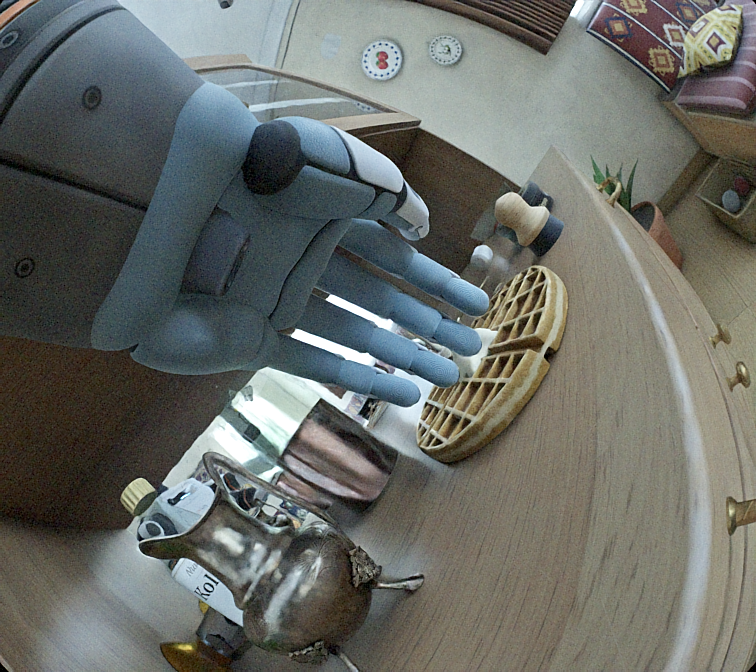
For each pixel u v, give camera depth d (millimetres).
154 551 88
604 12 444
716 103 280
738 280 450
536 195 305
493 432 151
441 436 193
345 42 1125
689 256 731
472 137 1263
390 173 79
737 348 409
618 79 699
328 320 123
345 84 1315
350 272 124
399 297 143
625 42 487
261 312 89
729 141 362
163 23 599
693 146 657
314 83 668
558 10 565
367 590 109
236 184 54
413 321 142
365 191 73
